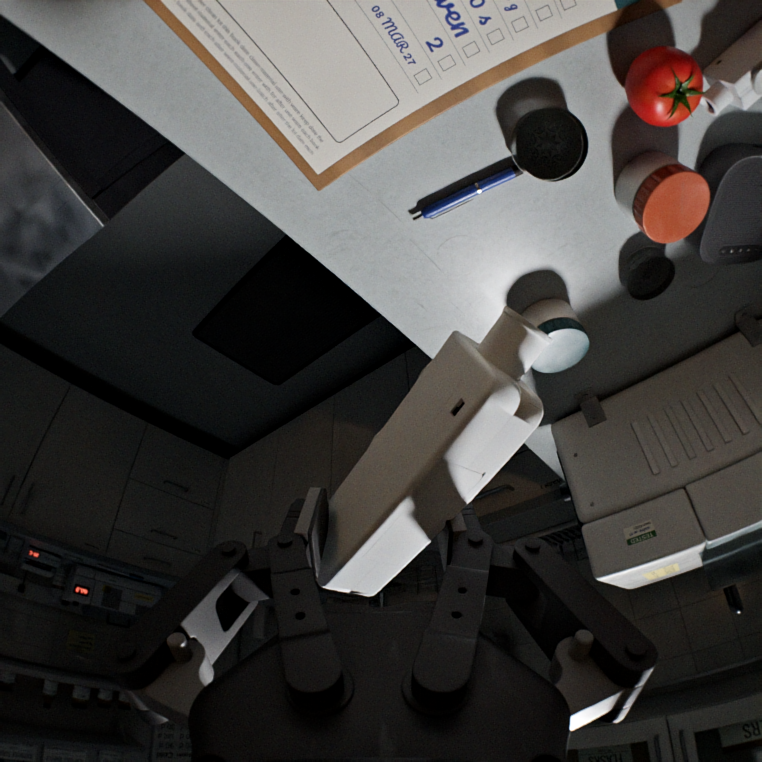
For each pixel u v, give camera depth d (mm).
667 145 241
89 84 562
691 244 296
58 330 1480
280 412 2023
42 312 1390
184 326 1526
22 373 1401
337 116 233
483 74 211
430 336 412
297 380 1826
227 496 1952
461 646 71
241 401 1939
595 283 357
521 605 112
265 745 55
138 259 1254
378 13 180
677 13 161
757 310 378
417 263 340
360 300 1465
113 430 1684
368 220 305
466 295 370
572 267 342
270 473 1763
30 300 1331
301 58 200
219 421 2076
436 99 226
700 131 226
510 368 122
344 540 146
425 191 286
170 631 80
